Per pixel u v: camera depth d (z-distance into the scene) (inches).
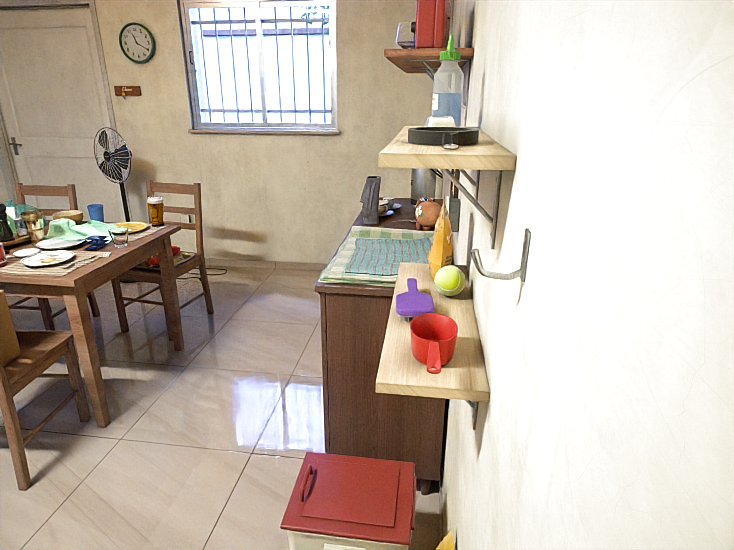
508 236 24.15
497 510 23.32
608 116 11.24
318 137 146.82
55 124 161.38
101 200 168.77
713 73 7.09
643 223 9.14
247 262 164.76
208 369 103.87
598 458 10.79
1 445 81.43
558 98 15.83
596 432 10.99
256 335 118.50
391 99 139.95
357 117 143.10
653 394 8.41
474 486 32.66
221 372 102.75
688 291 7.47
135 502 70.05
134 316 128.61
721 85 6.88
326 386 65.47
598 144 11.82
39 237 89.50
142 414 89.31
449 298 40.26
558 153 15.48
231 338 117.04
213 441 82.36
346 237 79.57
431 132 27.33
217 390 96.52
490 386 27.66
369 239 76.60
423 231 78.26
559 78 15.83
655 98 8.91
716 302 6.74
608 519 10.07
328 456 58.27
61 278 73.82
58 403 92.46
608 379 10.45
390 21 132.91
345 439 68.09
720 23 6.98
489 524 25.52
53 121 161.12
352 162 147.97
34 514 68.05
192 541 63.94
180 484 73.27
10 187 168.12
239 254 164.52
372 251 71.15
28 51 154.06
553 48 16.85
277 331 120.50
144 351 111.13
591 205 12.10
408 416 65.18
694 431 7.11
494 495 24.41
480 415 31.42
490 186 32.25
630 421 9.27
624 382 9.63
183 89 147.71
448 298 40.26
